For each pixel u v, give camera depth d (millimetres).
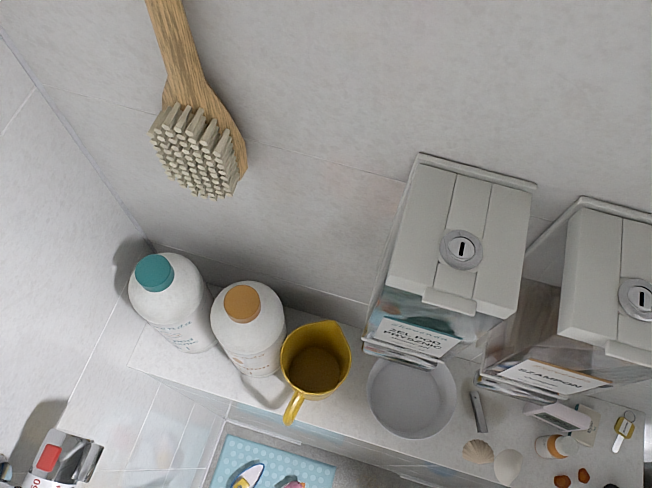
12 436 493
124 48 326
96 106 401
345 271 565
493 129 295
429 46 255
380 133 328
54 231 469
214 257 655
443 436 694
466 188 324
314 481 1518
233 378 716
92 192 512
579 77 245
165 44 281
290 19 265
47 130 421
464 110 288
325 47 275
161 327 586
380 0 239
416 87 283
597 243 311
